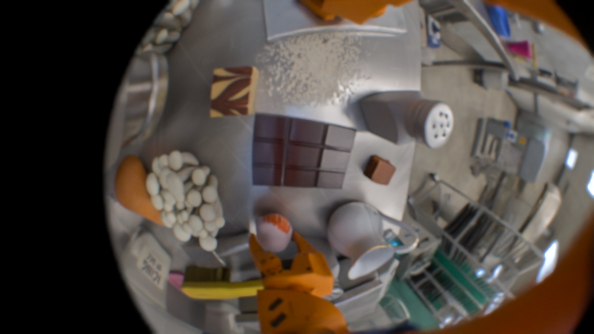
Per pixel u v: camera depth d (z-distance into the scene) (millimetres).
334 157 169
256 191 148
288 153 142
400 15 106
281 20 69
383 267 267
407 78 170
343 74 136
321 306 81
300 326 59
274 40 82
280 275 89
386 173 203
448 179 2164
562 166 2095
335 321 74
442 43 1009
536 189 3510
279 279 86
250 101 94
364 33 118
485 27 157
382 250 193
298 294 84
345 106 155
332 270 179
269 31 71
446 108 96
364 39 123
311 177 166
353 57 130
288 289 91
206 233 80
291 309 69
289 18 71
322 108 145
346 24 97
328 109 149
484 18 133
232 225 146
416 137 111
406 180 261
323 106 145
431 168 1786
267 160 133
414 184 1757
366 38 123
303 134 141
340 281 222
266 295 72
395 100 113
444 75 1218
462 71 1300
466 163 2292
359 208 196
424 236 1390
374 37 125
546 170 2932
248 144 123
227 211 136
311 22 83
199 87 65
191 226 63
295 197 177
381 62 146
